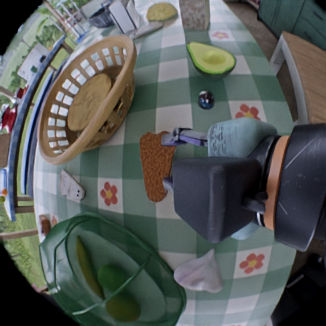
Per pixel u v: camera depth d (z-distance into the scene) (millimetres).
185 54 230
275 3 592
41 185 255
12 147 516
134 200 188
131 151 205
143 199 186
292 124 163
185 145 190
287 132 162
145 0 415
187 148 189
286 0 419
